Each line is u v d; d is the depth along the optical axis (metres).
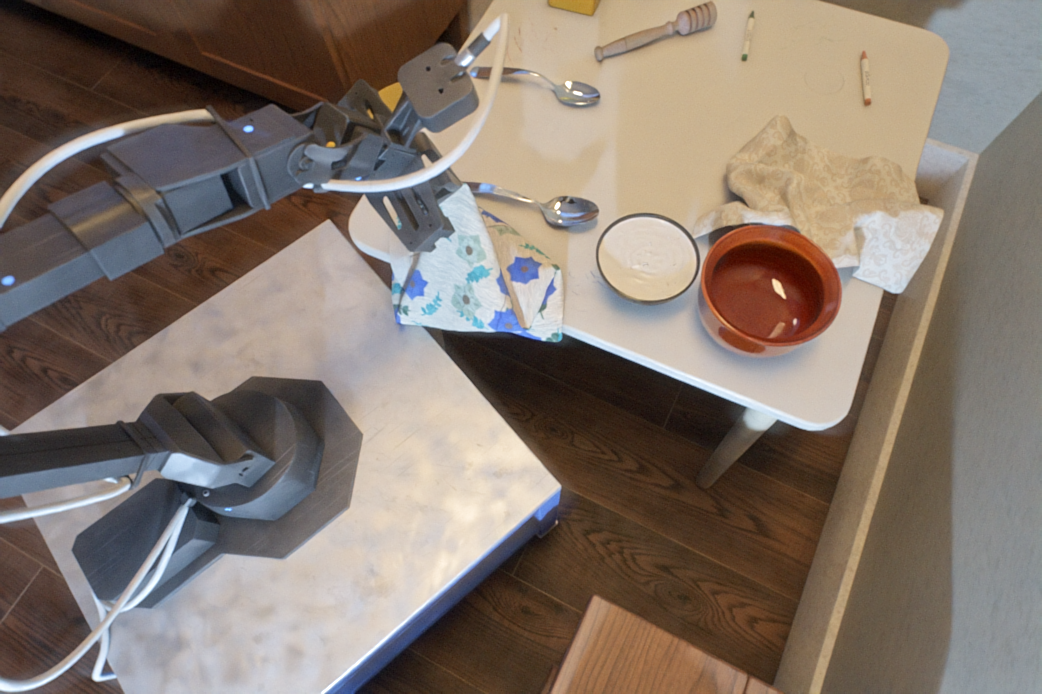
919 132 0.763
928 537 0.769
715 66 0.812
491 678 0.997
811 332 0.588
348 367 0.726
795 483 1.100
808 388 0.643
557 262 0.707
